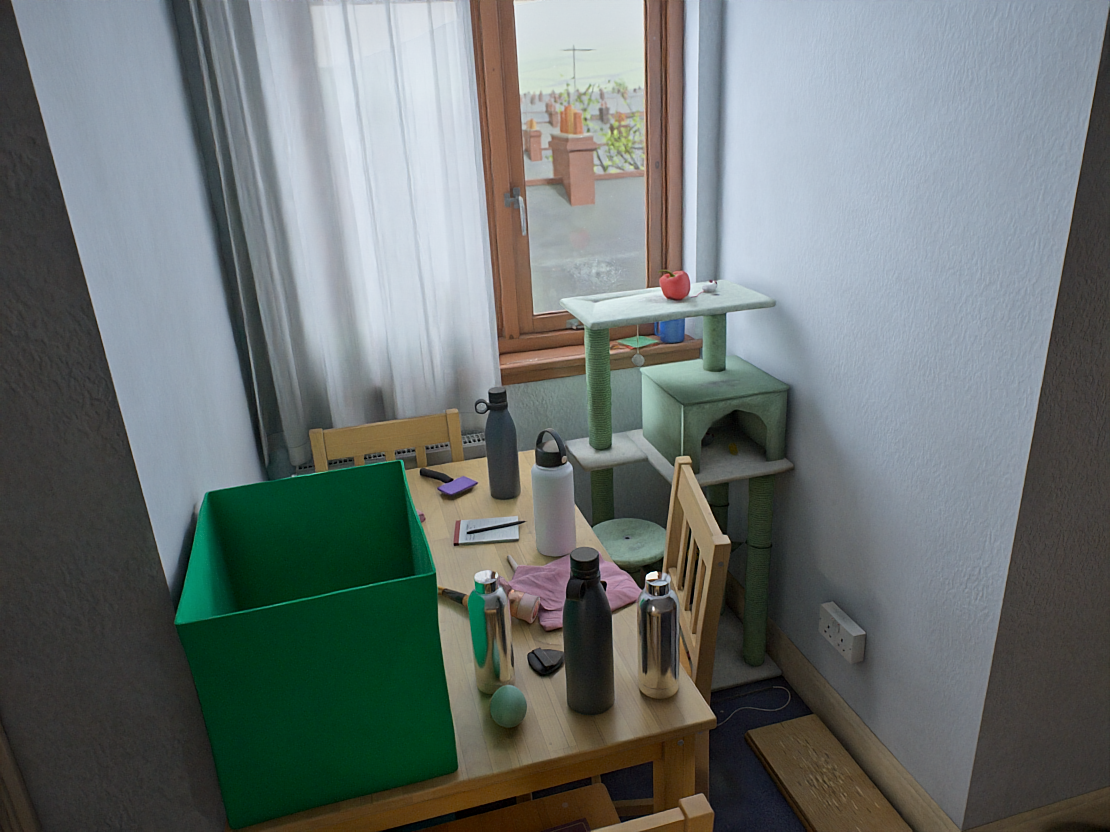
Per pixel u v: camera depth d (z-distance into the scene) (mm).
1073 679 1699
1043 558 1547
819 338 2033
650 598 1289
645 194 2541
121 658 1124
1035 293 1380
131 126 1302
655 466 2265
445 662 1463
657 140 2477
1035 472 1464
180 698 1169
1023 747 1734
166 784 1211
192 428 1420
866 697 2065
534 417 2542
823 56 1850
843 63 1785
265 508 1402
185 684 1163
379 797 1186
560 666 1435
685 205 2517
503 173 2358
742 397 2130
